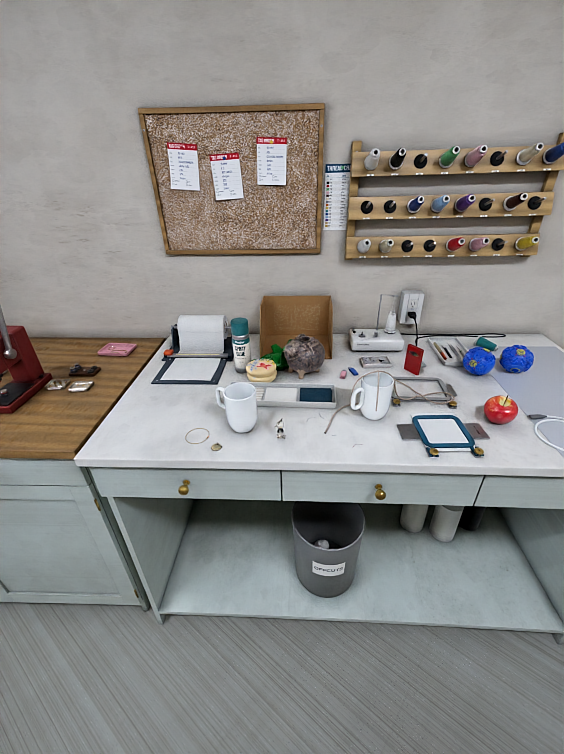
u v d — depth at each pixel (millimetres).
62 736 1119
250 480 906
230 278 1368
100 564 1233
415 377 1145
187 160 1161
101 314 1473
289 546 1523
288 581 1398
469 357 1135
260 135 1117
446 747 1079
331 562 1208
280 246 1286
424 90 1052
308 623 1360
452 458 847
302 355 1113
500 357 1173
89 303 1450
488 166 1102
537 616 1283
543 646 1291
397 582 1388
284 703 1167
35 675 1249
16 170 1213
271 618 1377
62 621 1389
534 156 1091
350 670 1237
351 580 1358
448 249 1226
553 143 1105
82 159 1185
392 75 1038
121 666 1262
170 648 1303
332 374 1186
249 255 1319
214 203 1223
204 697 1185
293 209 1221
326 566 1221
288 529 1592
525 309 1378
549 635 1319
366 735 1102
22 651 1311
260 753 1074
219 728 1122
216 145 1136
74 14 1006
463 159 1102
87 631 1357
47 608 1431
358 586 1377
